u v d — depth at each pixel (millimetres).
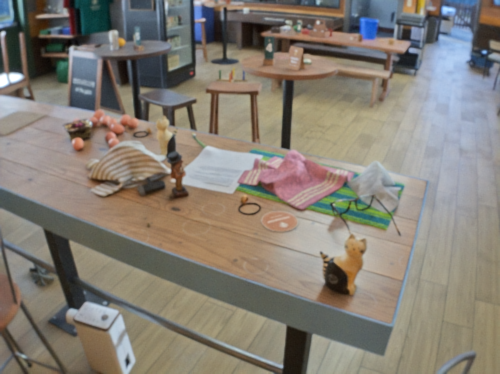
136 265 1099
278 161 1443
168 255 1016
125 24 5566
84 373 1828
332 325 883
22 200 1239
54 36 6242
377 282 930
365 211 1183
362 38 5373
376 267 975
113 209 1177
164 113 3312
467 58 8861
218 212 1174
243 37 8280
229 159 1468
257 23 8567
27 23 6246
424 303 2284
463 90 6320
